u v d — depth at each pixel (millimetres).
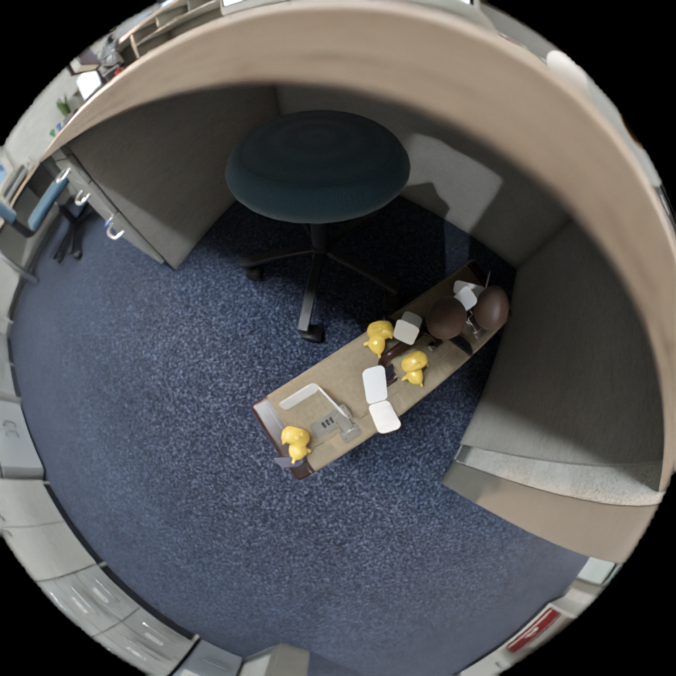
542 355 461
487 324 332
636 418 100
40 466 556
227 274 819
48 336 802
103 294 832
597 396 221
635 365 133
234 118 589
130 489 635
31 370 755
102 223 959
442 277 798
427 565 559
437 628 426
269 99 629
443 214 845
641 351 121
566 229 455
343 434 339
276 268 817
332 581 561
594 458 168
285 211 340
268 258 707
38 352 782
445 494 629
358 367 362
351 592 543
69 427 684
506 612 364
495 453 492
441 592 509
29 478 417
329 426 340
